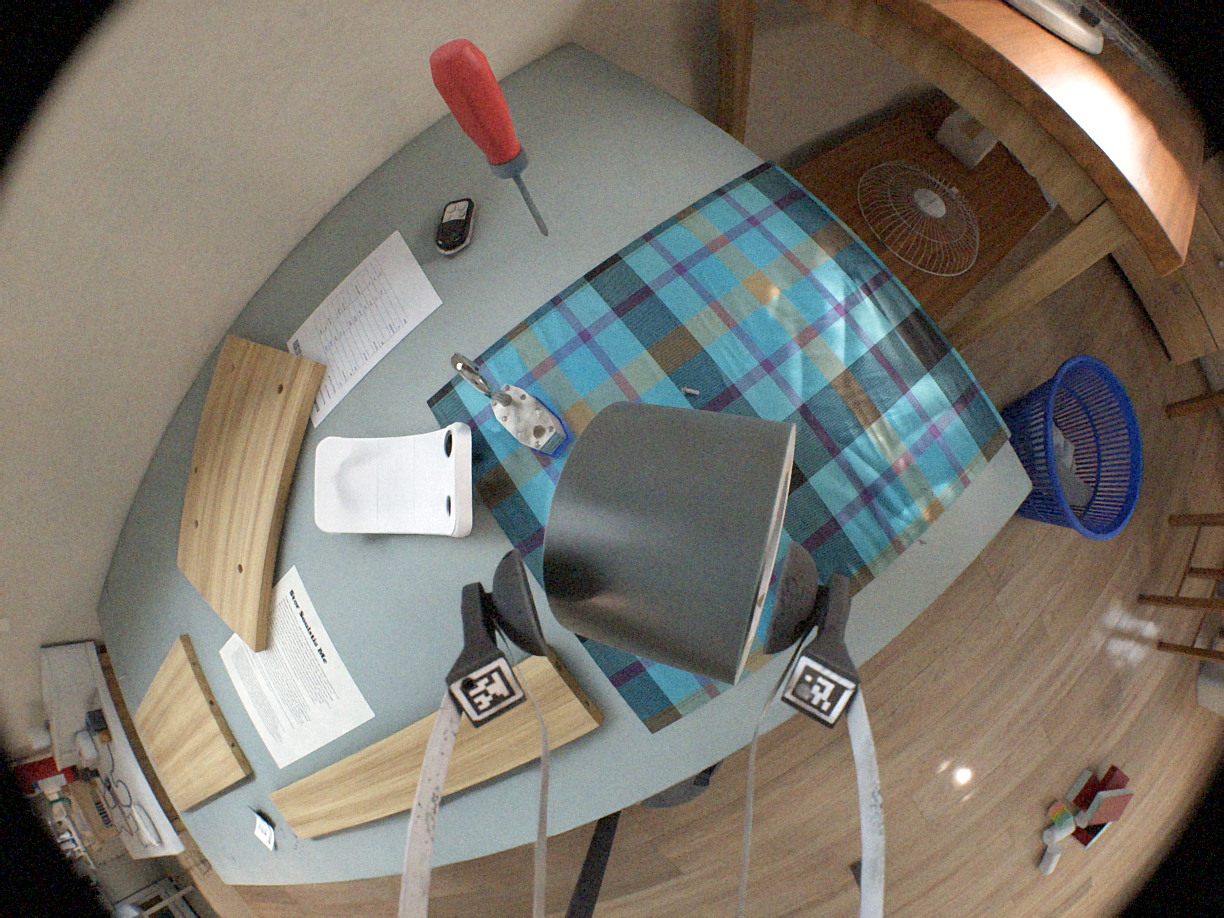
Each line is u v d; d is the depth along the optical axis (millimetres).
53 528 292
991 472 253
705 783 796
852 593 264
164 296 300
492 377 324
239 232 329
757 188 308
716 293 303
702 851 888
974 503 254
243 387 361
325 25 202
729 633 131
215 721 333
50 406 219
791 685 107
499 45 338
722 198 312
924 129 775
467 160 363
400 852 292
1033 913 512
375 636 319
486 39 322
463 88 158
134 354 309
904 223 764
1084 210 194
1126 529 745
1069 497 696
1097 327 830
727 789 908
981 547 249
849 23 265
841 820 834
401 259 357
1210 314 420
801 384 286
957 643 851
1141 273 671
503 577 133
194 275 318
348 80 274
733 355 296
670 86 528
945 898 679
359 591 326
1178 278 509
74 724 391
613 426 170
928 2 160
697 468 146
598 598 152
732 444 150
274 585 345
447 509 288
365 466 314
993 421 256
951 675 841
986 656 825
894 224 768
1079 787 611
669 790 788
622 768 275
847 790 848
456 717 107
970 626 849
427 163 373
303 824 297
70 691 345
